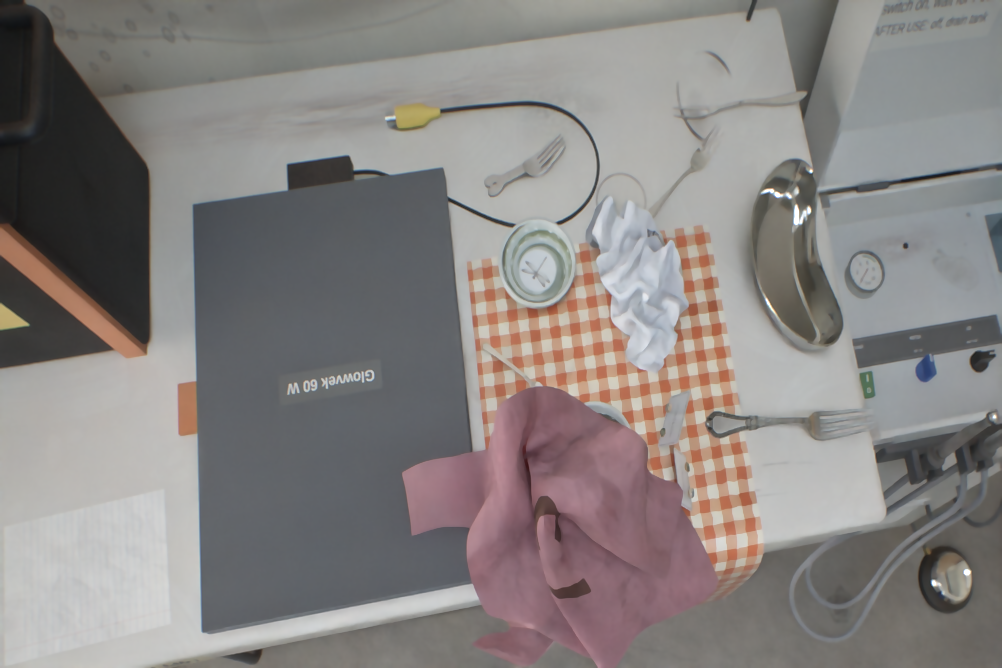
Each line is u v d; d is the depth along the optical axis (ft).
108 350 2.193
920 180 2.888
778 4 2.671
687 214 2.393
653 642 4.476
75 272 1.876
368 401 2.151
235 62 2.463
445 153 2.402
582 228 2.366
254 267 2.223
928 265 2.993
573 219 2.371
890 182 2.956
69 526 2.095
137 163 2.254
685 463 2.175
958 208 3.056
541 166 2.395
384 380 2.166
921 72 2.763
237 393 2.140
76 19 2.229
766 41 2.549
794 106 2.498
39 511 2.102
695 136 2.456
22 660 2.014
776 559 4.617
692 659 4.465
